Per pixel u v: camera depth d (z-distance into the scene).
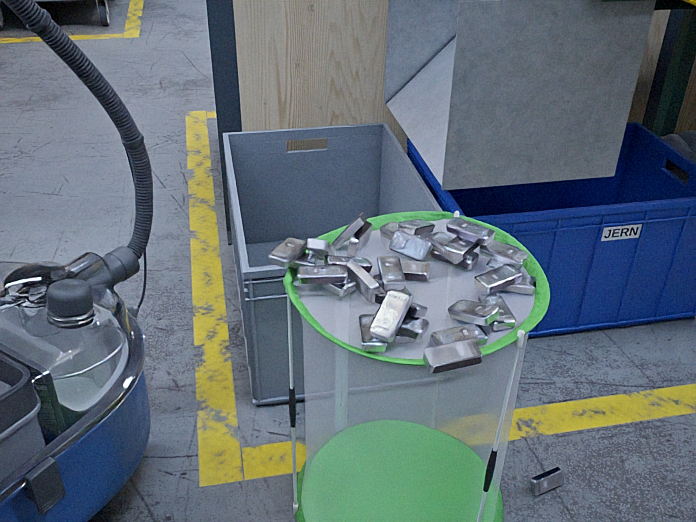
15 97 2.759
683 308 1.629
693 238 1.520
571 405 1.408
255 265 1.786
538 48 1.189
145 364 1.491
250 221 1.835
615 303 1.577
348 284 0.927
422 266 0.973
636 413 1.393
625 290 1.555
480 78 1.197
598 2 1.166
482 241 0.966
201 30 3.563
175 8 3.913
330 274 0.922
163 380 1.451
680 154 1.639
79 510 1.044
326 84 1.767
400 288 0.925
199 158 2.326
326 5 1.664
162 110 2.670
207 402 1.400
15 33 3.473
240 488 1.230
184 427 1.345
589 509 1.204
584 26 1.184
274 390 1.379
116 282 1.207
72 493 1.020
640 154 1.784
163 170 2.250
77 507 1.038
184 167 2.270
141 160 1.193
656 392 1.442
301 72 1.738
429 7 1.556
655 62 1.917
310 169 1.789
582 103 1.261
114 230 1.940
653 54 1.903
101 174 2.220
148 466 1.267
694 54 1.748
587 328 1.593
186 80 2.948
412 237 1.011
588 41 1.200
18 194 2.104
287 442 1.317
